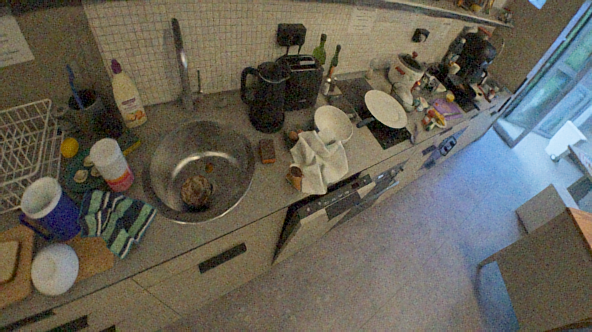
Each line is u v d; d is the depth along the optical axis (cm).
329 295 151.4
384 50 149.9
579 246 118.7
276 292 144.5
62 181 63.1
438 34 172.1
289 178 82.7
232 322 128.9
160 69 82.8
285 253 123.1
